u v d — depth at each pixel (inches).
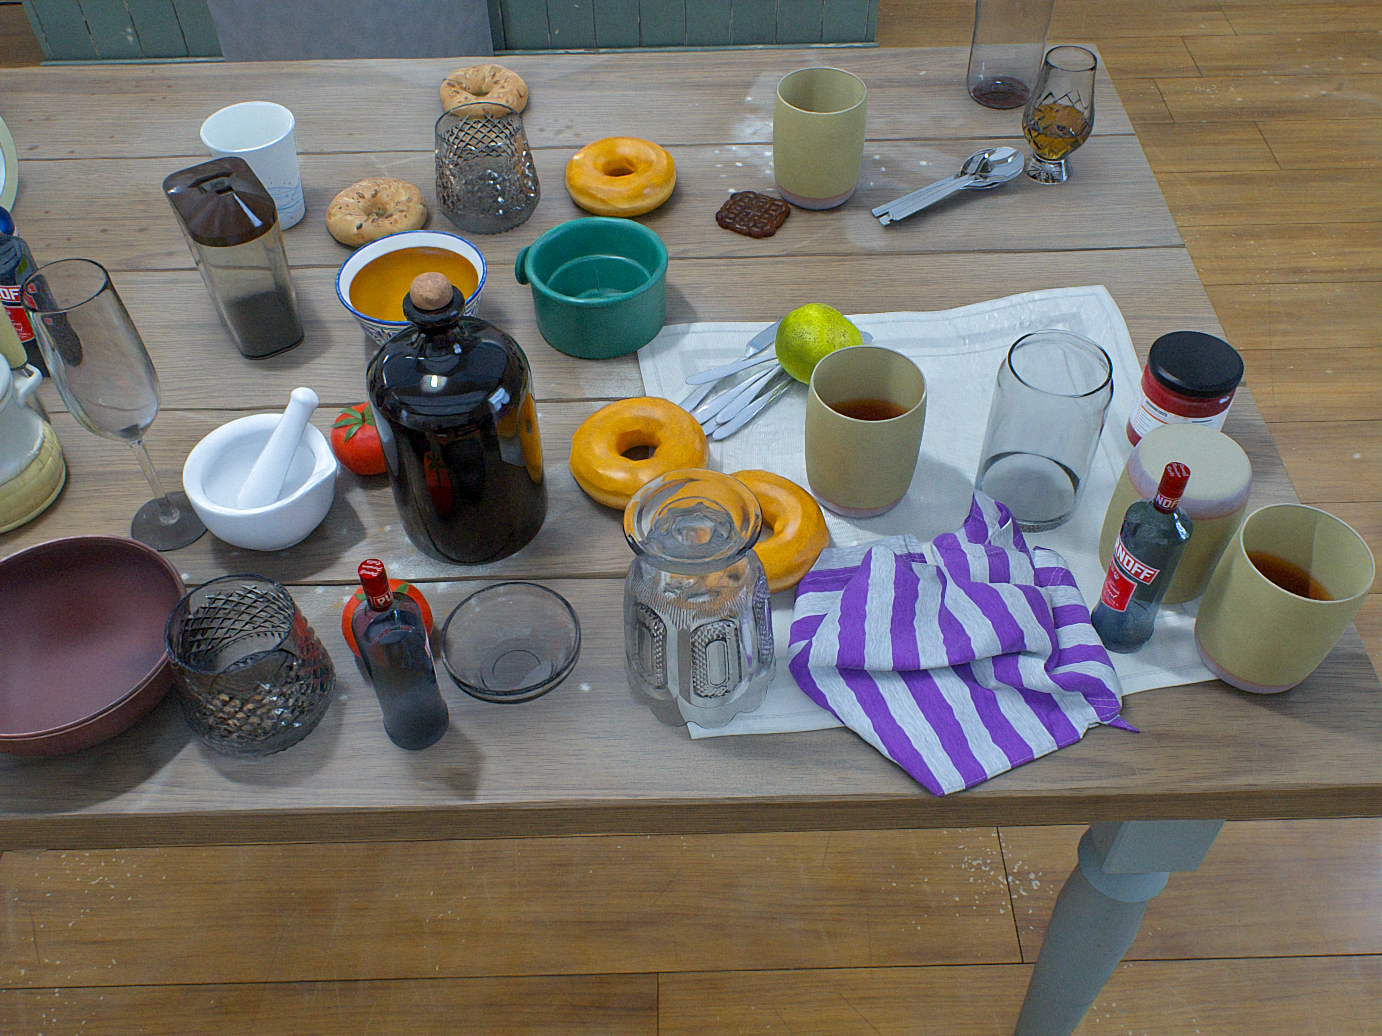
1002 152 47.87
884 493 36.31
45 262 45.91
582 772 31.99
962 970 60.87
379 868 64.70
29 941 62.42
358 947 62.00
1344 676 33.57
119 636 34.52
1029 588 33.83
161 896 63.86
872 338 42.28
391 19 86.90
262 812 31.45
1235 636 31.85
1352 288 93.73
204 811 31.44
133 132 51.42
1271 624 30.86
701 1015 59.64
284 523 35.20
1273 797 31.82
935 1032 58.99
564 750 32.42
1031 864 64.38
